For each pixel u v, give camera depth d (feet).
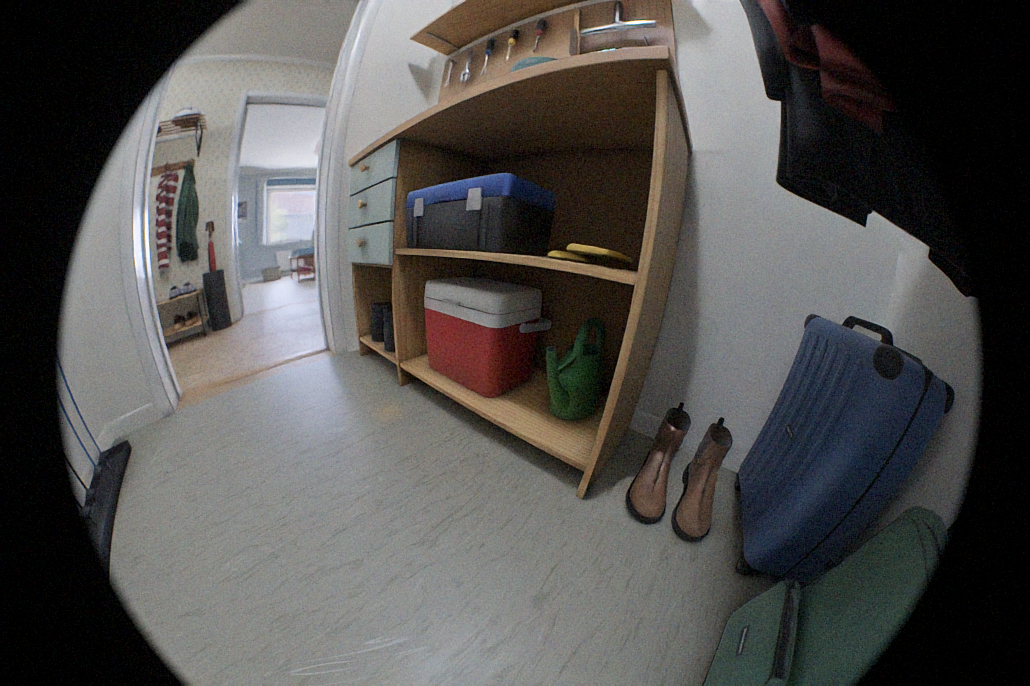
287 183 12.156
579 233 2.482
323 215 2.861
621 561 1.417
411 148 2.075
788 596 0.539
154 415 1.381
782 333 1.642
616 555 1.461
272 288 9.838
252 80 2.135
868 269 0.928
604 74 0.894
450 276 3.196
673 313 2.236
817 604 0.412
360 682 0.573
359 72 1.971
